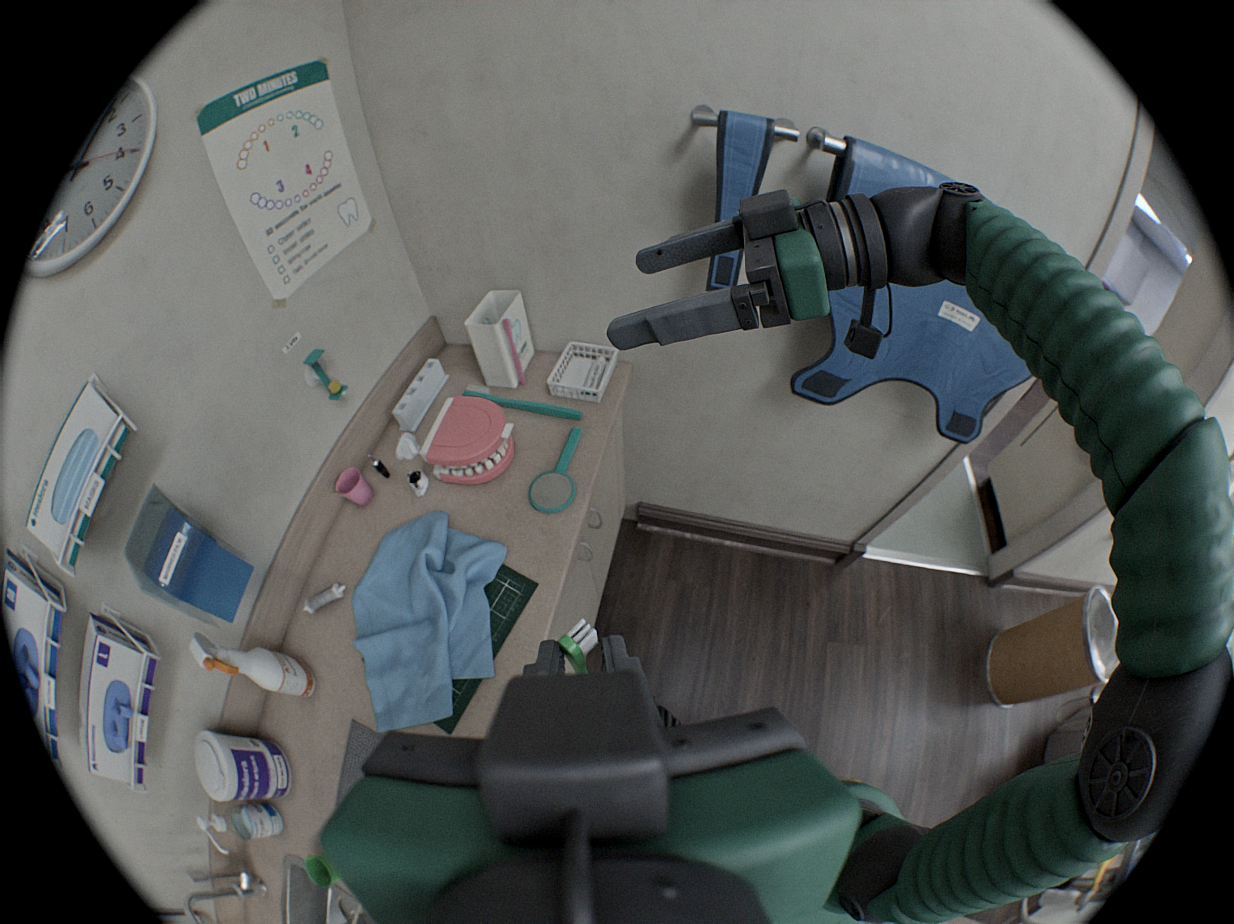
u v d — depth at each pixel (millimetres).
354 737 460
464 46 327
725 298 212
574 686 75
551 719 61
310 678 492
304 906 240
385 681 512
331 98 325
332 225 496
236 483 438
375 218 597
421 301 848
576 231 650
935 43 161
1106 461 67
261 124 231
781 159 447
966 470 1782
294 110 272
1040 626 932
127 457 211
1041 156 200
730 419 1004
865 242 180
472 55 346
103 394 141
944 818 831
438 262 753
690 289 712
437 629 550
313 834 336
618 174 537
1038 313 94
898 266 182
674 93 394
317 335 562
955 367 536
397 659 531
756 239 215
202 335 313
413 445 767
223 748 275
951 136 285
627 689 73
